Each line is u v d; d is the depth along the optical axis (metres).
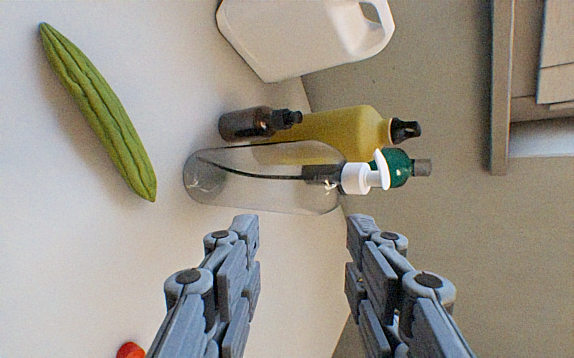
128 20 0.315
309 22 0.352
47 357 0.266
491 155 0.466
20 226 0.249
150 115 0.338
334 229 0.725
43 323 0.263
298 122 0.353
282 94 0.539
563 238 0.502
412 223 0.663
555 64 0.453
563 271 0.538
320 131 0.383
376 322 0.107
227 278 0.091
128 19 0.315
